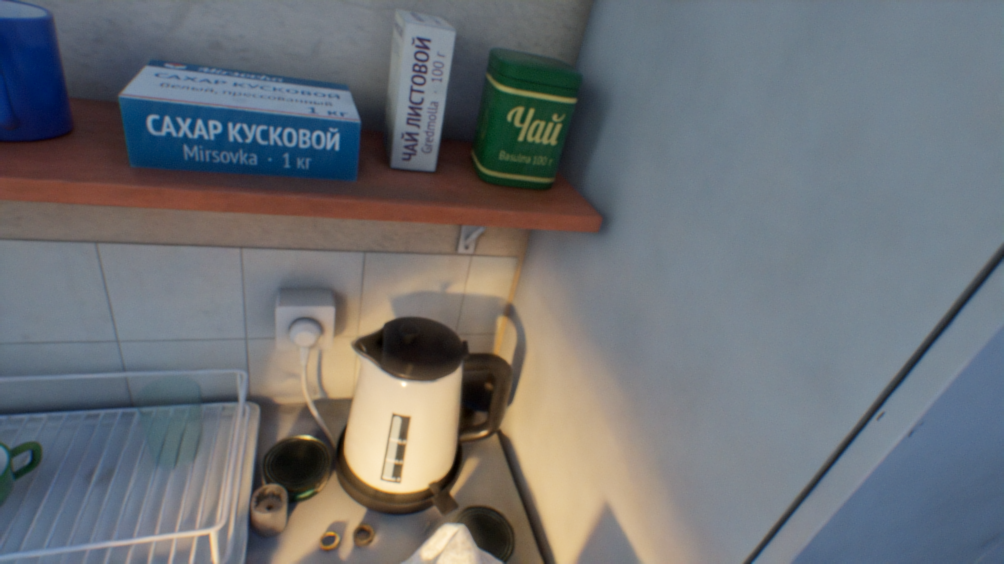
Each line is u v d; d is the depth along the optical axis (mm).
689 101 440
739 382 385
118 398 712
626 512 516
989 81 246
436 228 705
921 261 272
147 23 494
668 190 464
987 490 378
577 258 618
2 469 566
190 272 640
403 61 463
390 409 615
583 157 608
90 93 513
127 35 495
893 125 286
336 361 781
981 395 281
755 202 374
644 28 501
